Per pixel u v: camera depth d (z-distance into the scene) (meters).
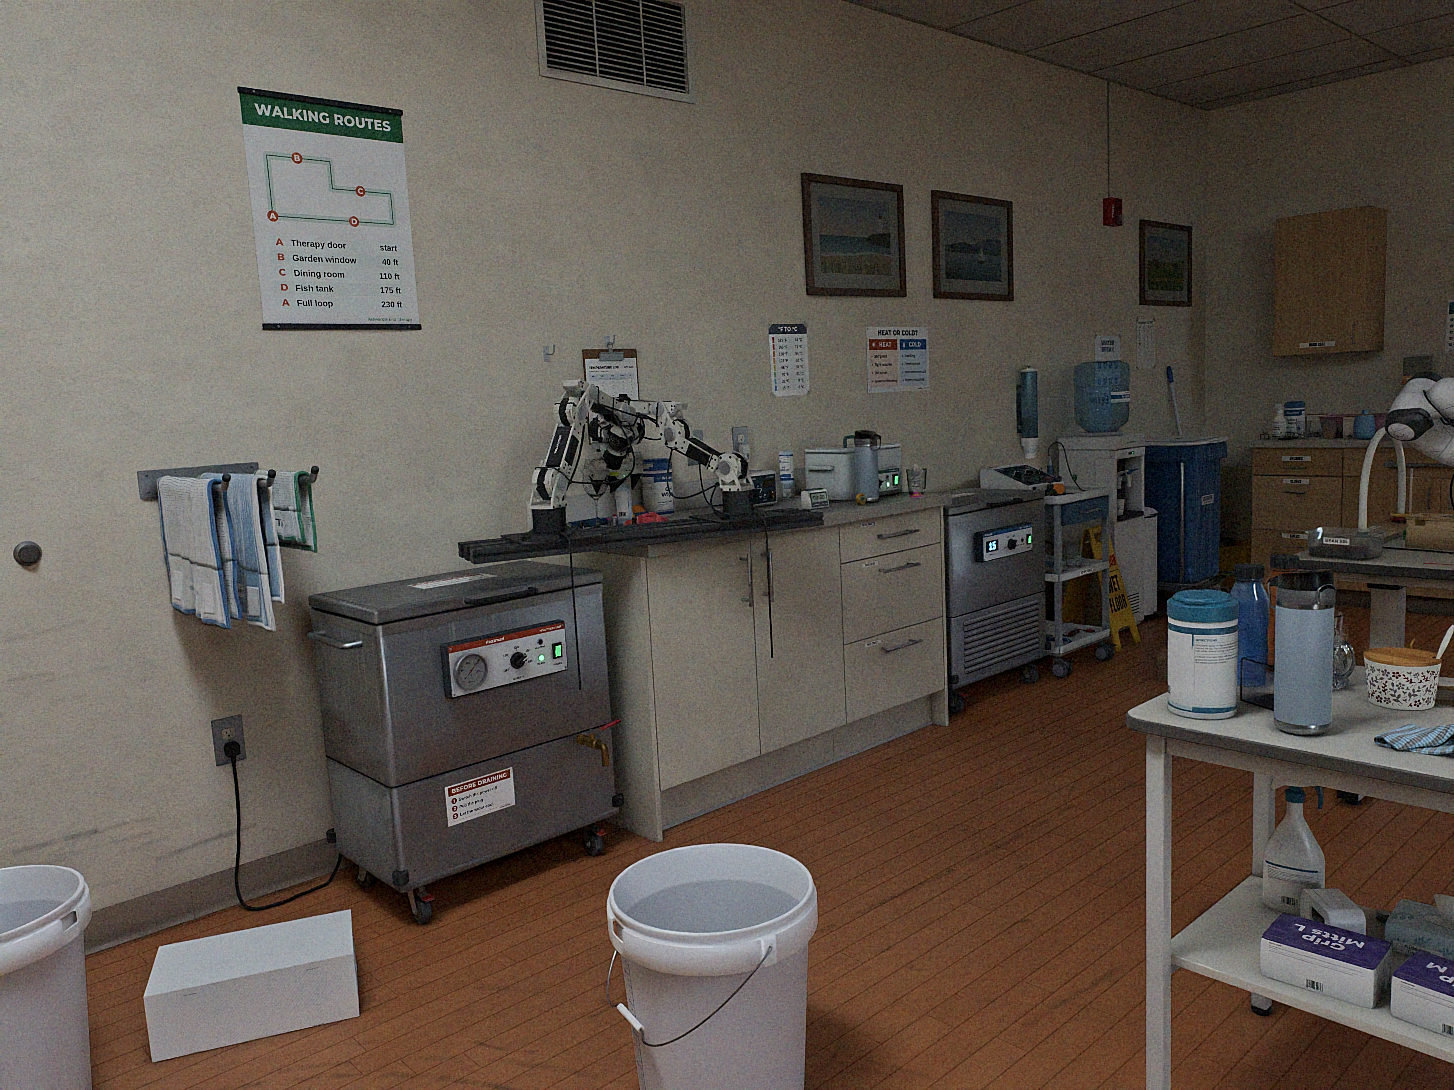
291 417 3.017
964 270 5.052
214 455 2.887
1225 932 1.977
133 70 2.701
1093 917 2.668
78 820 2.725
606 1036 2.277
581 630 3.054
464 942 2.709
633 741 3.276
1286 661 1.685
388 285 3.179
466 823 2.847
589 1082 2.126
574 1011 2.377
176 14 2.758
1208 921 2.019
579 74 3.569
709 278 4.016
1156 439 6.073
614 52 3.900
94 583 2.715
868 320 4.633
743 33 4.051
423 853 2.769
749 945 1.803
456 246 3.321
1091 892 2.797
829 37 4.362
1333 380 6.301
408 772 2.725
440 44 3.244
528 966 2.577
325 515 3.100
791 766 3.722
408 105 3.189
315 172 3.016
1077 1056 2.127
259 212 2.922
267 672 3.018
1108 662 5.016
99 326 2.686
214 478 2.733
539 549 2.955
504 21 3.382
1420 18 5.044
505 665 2.855
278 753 3.053
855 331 4.581
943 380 5.014
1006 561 4.475
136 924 2.828
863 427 4.656
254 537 2.559
